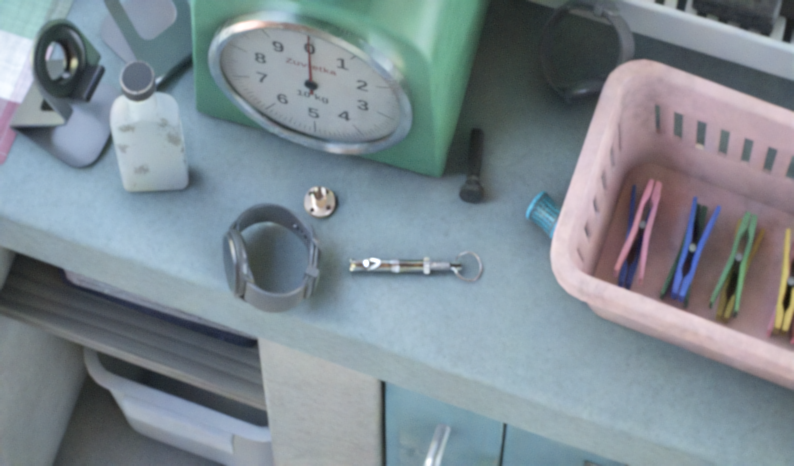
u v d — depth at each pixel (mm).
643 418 1445
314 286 1468
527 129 1537
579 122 1540
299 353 1607
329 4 1373
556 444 1591
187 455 2247
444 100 1462
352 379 1612
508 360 1463
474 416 1600
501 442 1627
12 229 1525
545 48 1542
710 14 1552
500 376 1458
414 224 1506
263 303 1456
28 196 1514
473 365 1461
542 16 1577
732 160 1493
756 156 1481
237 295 1467
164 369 1903
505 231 1503
